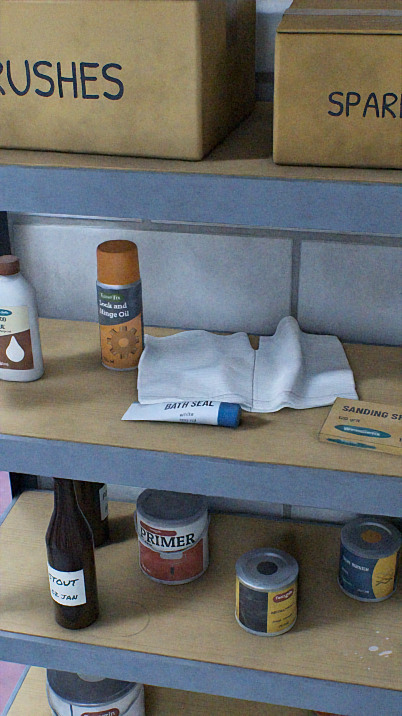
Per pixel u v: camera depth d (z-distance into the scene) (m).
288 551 1.512
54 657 1.354
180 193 0.990
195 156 1.011
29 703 1.703
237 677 1.293
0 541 1.545
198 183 0.981
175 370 1.320
